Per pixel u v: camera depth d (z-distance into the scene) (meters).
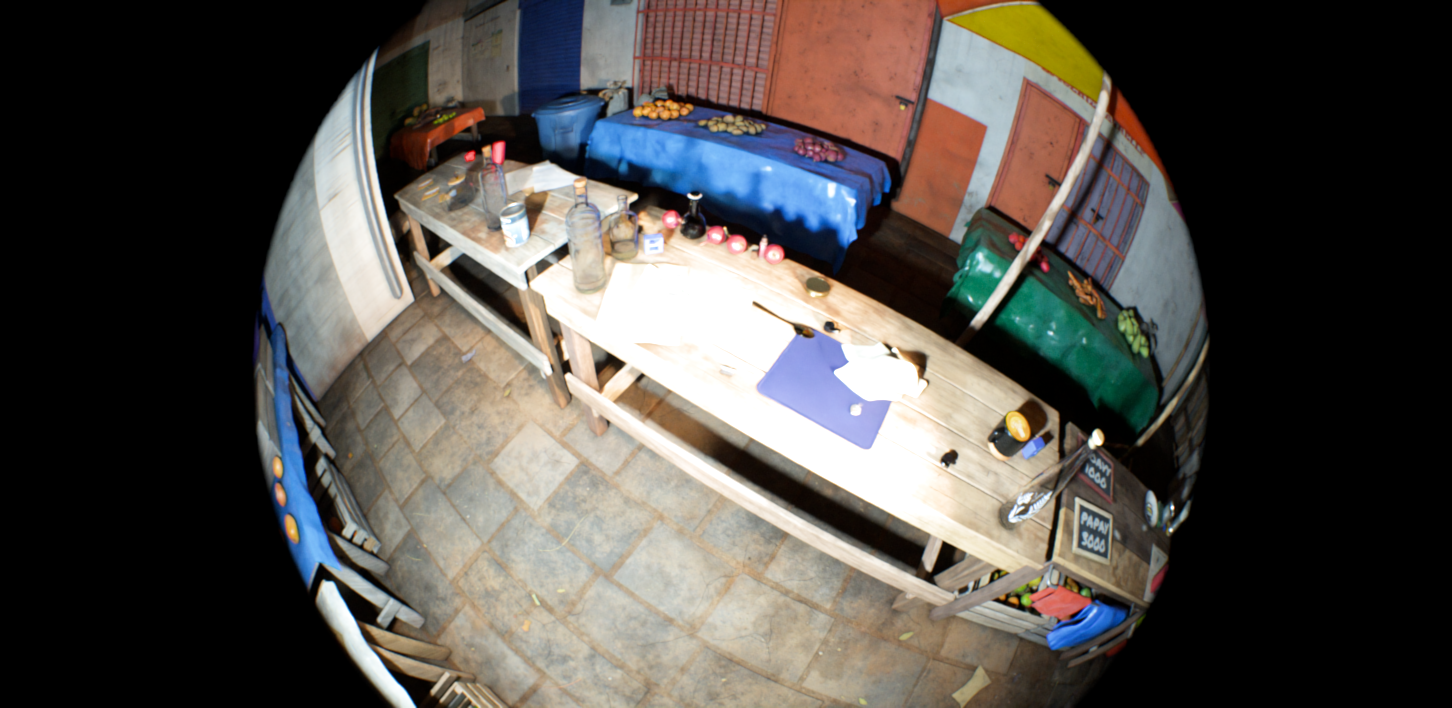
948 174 2.732
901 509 0.835
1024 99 1.847
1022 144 2.156
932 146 2.652
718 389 0.905
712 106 3.609
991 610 1.084
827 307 1.114
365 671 0.279
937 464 0.830
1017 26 0.822
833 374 0.961
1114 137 1.366
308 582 0.330
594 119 2.670
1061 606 0.661
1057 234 2.495
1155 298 1.840
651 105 2.448
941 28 1.830
